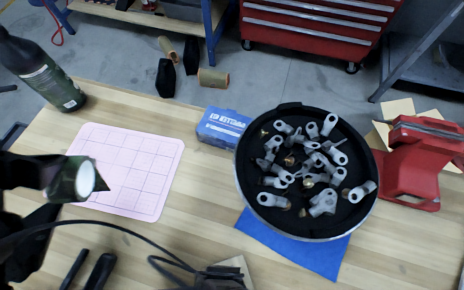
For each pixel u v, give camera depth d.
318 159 0.425
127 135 0.585
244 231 0.484
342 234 0.334
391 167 0.501
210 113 0.551
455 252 0.470
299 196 0.394
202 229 0.488
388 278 0.449
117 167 0.546
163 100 0.640
